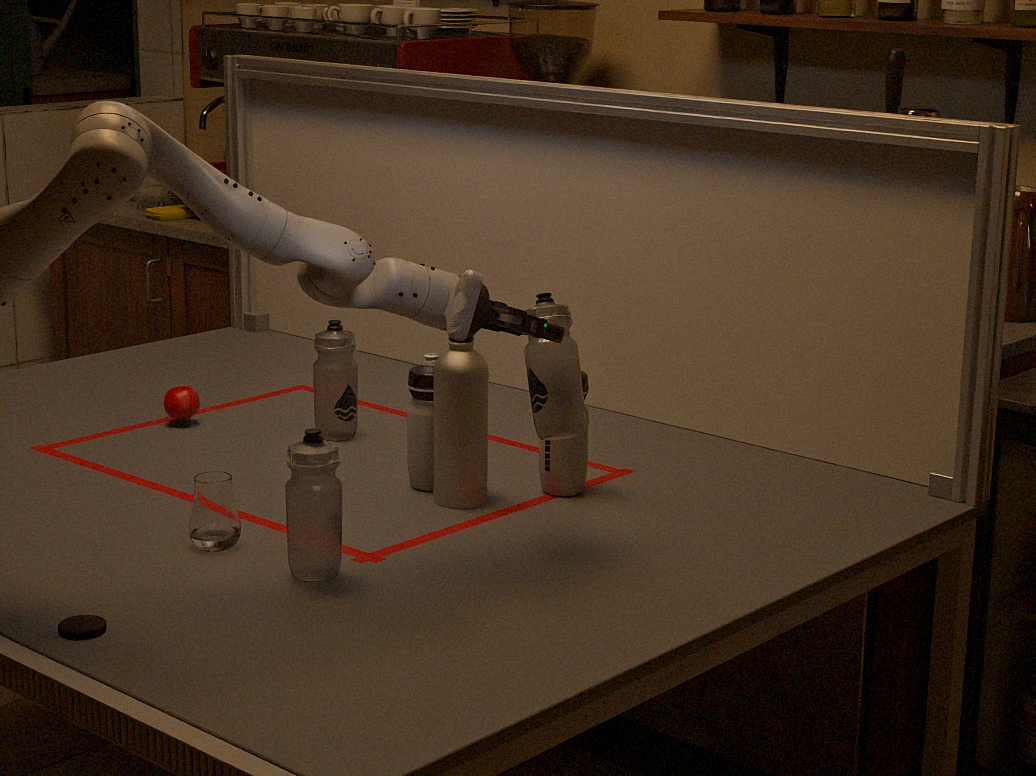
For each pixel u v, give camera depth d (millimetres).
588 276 3147
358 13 3932
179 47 5005
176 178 2155
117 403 3173
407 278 2271
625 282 3093
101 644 2125
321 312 3638
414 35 3823
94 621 2167
